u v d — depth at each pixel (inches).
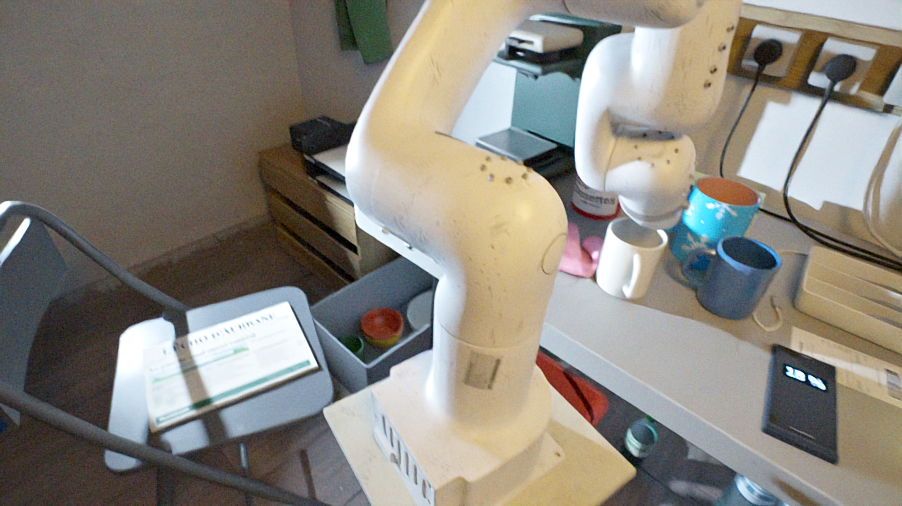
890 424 19.61
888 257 30.25
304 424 50.18
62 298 64.37
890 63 27.01
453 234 10.42
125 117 61.23
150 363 33.55
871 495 17.00
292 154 64.96
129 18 56.59
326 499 43.76
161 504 29.96
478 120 53.80
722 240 24.51
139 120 62.66
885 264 29.23
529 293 10.76
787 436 18.70
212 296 66.03
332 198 55.46
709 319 24.81
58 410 22.39
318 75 73.17
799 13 29.33
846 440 18.96
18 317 25.90
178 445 28.78
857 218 32.15
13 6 48.06
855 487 17.27
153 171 66.99
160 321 37.39
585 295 26.09
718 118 36.02
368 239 56.99
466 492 13.32
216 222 78.06
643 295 25.92
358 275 59.14
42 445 46.44
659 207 19.51
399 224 11.64
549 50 30.54
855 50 26.71
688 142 17.90
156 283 67.81
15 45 49.65
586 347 22.95
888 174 29.85
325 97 74.42
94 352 56.81
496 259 10.10
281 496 33.50
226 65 67.96
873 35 27.03
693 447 49.36
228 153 74.29
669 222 21.96
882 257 29.91
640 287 25.25
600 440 17.29
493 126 52.61
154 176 67.40
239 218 80.97
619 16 11.69
